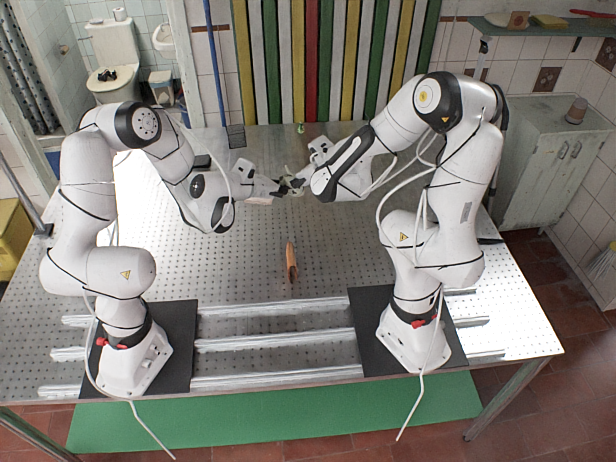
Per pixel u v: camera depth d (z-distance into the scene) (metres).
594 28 1.848
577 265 2.414
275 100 2.015
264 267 1.353
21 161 2.020
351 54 1.905
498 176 2.408
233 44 1.807
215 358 1.123
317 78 2.100
